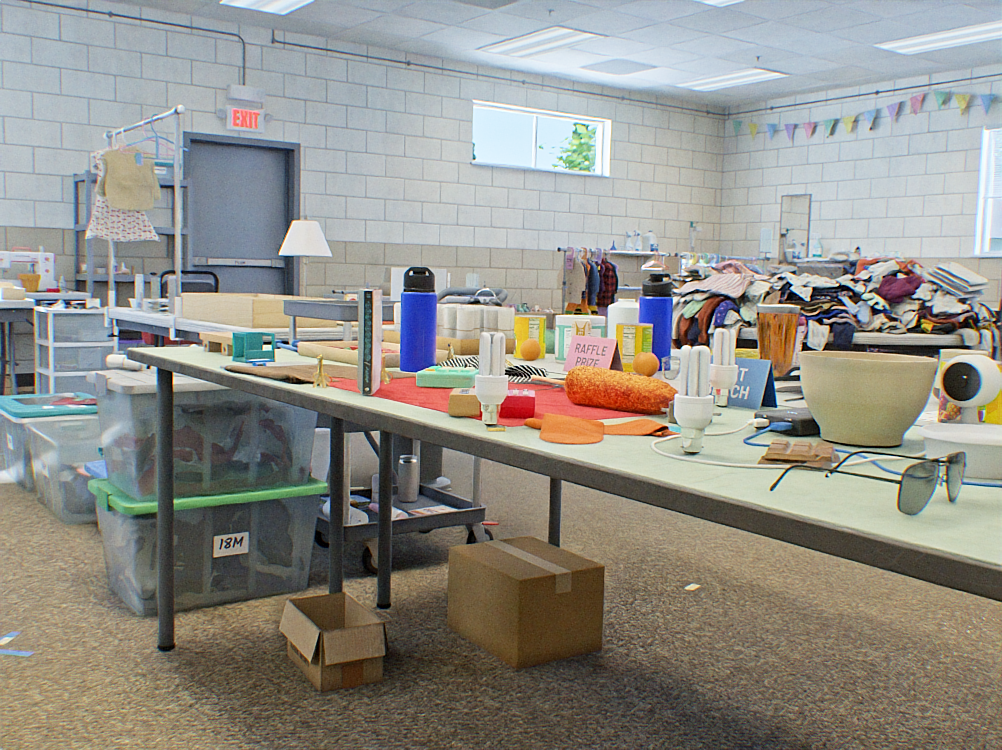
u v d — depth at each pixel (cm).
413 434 136.9
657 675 241.5
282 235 912.9
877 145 1043.7
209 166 868.7
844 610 293.1
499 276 1037.3
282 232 912.7
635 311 275.3
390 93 945.9
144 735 204.0
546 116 1066.5
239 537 283.9
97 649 249.2
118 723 209.1
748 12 782.0
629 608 290.2
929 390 121.1
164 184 793.7
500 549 267.1
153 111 822.3
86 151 795.6
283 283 917.6
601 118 1096.8
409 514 336.8
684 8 775.1
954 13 770.1
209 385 272.2
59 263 791.5
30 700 219.1
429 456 440.8
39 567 315.6
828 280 441.1
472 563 258.5
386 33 878.7
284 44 881.8
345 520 306.8
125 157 450.2
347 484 305.9
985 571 72.7
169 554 247.1
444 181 988.8
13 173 766.7
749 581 319.2
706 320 432.8
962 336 422.8
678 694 230.7
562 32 857.7
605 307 850.1
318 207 914.1
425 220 980.2
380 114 941.8
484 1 770.8
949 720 220.3
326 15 822.4
